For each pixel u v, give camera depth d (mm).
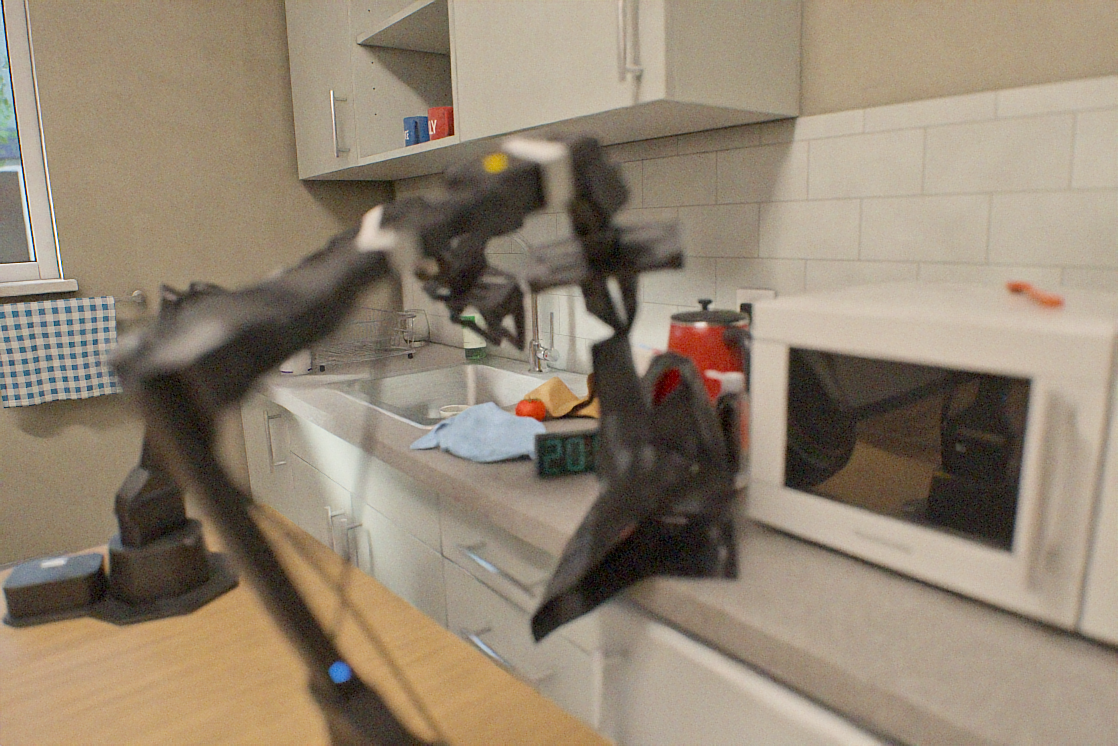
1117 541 550
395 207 779
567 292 1777
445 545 1215
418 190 2298
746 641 659
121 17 1890
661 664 759
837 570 741
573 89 1164
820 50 1166
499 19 1292
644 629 775
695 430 740
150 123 1974
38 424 1909
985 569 638
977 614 644
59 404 1934
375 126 1855
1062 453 575
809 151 1205
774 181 1269
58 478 1956
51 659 828
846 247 1180
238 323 367
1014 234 975
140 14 1917
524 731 699
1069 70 895
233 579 1009
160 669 809
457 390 1936
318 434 1653
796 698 639
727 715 692
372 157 1786
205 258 2117
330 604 953
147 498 964
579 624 938
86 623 910
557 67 1187
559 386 1435
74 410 1959
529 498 972
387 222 772
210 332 352
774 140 1255
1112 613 559
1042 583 600
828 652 599
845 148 1153
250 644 860
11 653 840
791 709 631
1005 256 989
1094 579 567
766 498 825
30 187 1920
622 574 768
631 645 794
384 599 964
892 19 1065
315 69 1998
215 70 2057
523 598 1040
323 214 2317
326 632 450
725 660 701
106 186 1931
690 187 1422
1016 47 939
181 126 2024
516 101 1288
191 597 959
